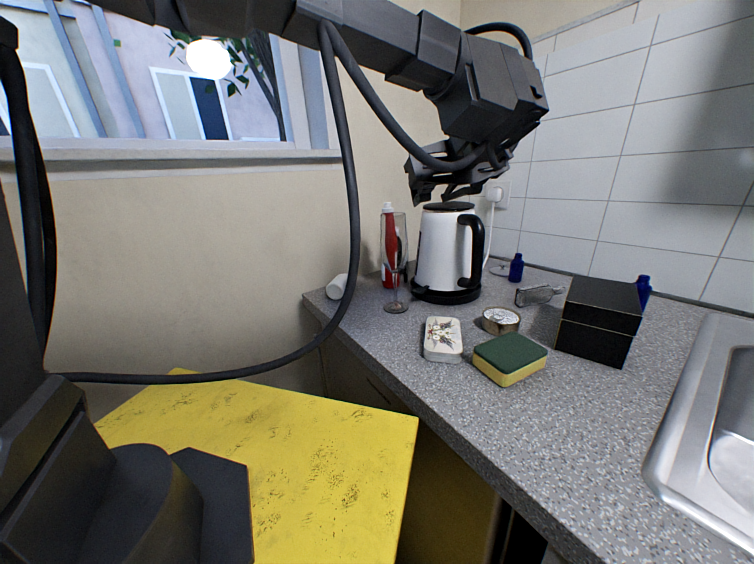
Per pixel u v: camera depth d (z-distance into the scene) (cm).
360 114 70.9
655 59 52.0
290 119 71.7
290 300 73.9
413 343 47.8
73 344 50.1
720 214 50.7
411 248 96.5
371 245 85.3
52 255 23.7
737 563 20.0
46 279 24.1
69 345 49.8
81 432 19.2
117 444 32.5
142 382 20.5
